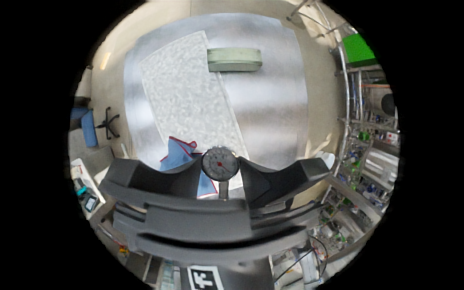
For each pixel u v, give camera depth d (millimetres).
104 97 628
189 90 170
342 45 530
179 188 60
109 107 693
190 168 87
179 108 178
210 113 190
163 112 174
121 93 712
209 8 526
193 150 201
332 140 1354
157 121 177
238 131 208
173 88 163
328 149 1398
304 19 606
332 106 1146
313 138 1262
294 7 505
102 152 684
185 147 183
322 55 856
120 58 518
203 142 205
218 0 468
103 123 669
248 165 100
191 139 200
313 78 980
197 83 168
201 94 176
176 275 96
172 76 154
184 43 133
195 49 142
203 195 246
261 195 70
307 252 182
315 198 1866
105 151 745
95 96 544
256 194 78
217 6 523
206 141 205
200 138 202
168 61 141
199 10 520
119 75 614
